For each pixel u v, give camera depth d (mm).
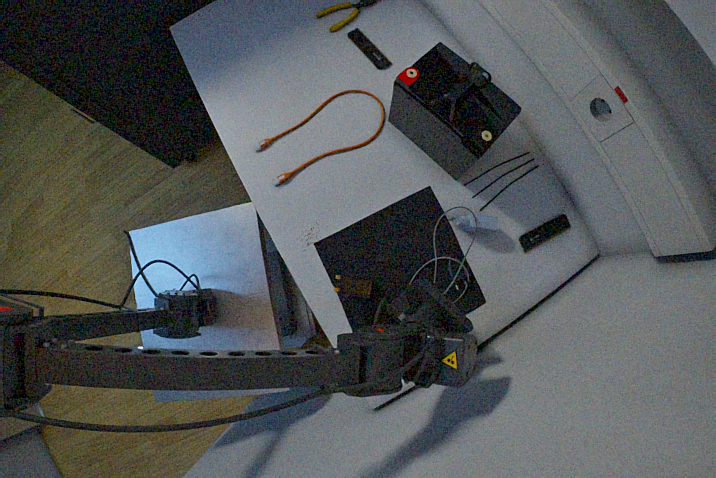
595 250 612
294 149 662
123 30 690
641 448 182
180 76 969
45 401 1366
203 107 1182
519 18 424
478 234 626
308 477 458
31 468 1156
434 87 506
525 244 612
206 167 1509
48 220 1512
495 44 584
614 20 327
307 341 1165
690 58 259
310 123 669
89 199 1516
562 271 609
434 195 638
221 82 693
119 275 1452
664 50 286
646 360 267
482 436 342
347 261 626
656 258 432
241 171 660
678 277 343
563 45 381
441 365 364
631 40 322
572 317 473
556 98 520
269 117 675
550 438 268
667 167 322
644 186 374
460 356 353
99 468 1308
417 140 632
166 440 1331
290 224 641
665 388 216
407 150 654
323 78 683
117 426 211
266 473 540
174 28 726
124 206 1500
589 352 357
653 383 233
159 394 706
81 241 1485
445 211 634
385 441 460
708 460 130
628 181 399
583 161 540
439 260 621
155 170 1520
